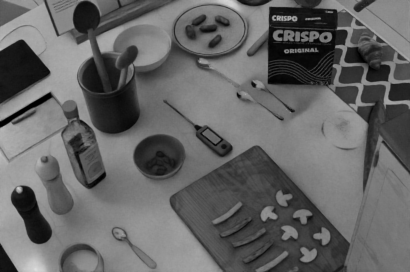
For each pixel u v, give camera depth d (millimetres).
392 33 3156
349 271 1371
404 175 1015
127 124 1702
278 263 1467
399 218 1083
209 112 1744
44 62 1867
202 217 1545
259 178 1599
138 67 1761
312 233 1511
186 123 1727
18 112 1775
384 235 1158
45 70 1839
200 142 1692
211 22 1921
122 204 1597
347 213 1561
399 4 3271
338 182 1611
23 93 1806
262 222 1532
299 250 1488
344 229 1538
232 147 1680
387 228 1137
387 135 1017
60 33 1895
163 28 1923
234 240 1509
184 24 1915
